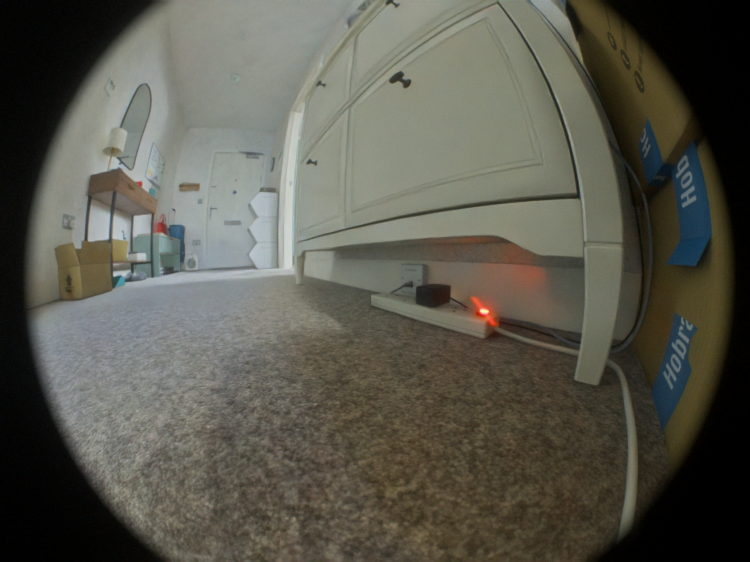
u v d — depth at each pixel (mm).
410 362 234
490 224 217
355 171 440
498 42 134
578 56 123
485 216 221
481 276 413
